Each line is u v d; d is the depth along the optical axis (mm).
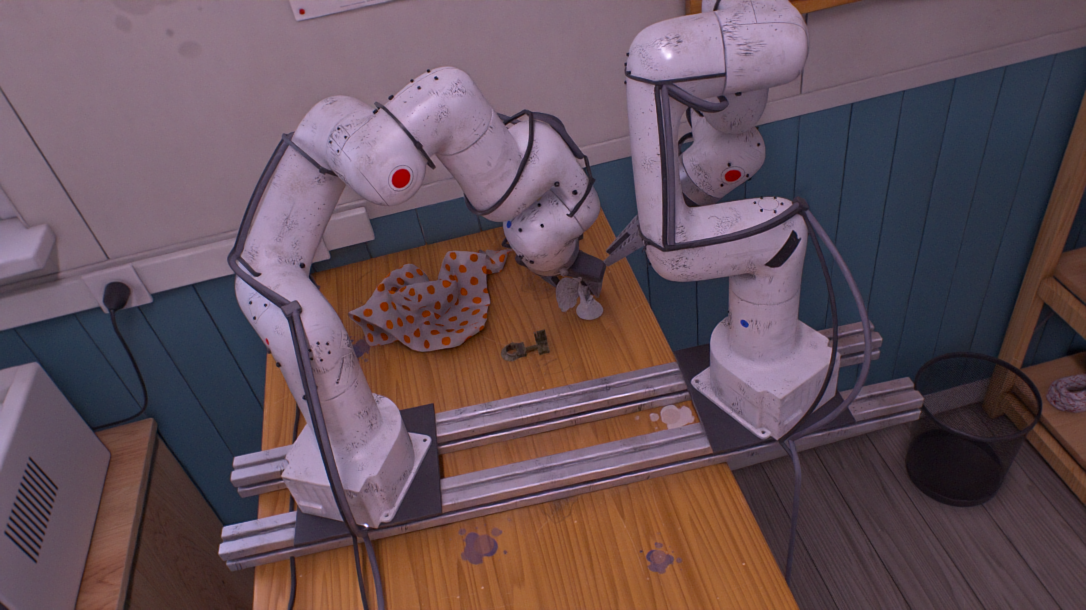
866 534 1927
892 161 1575
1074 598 1752
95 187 1250
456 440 1087
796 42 759
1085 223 1811
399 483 984
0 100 1140
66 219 1272
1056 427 1935
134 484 1417
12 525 1142
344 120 826
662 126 774
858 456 2089
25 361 1416
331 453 773
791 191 1562
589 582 928
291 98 1232
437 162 1356
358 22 1183
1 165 1197
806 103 1441
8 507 1143
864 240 1690
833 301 852
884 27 1385
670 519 975
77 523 1303
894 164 1578
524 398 1095
